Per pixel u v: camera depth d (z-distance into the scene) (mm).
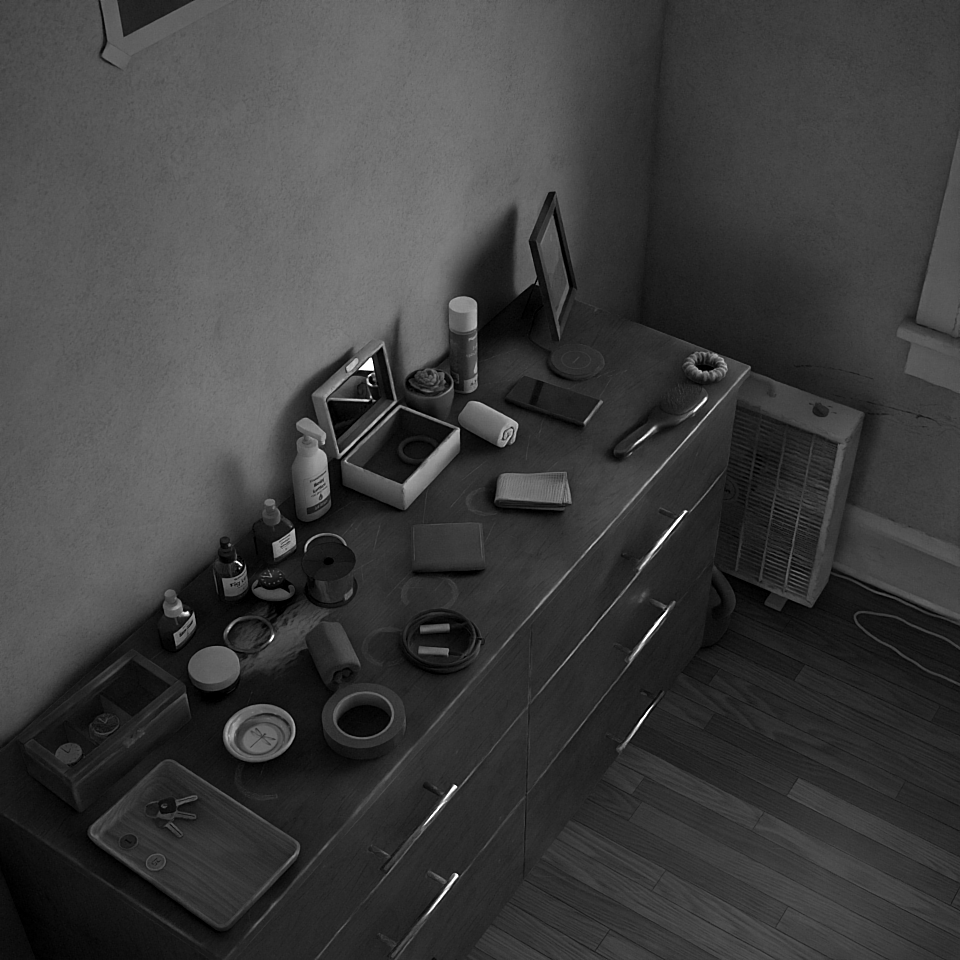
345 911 2069
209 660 2082
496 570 2273
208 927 1818
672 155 3113
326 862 1954
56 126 1706
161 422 2077
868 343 3103
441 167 2446
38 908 2122
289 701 2081
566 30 2624
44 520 1946
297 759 2007
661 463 2458
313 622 2191
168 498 2158
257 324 2181
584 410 2542
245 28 1914
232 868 1875
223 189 1999
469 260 2643
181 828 1919
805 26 2779
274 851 1894
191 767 1995
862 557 3433
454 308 2485
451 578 2260
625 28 2812
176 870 1872
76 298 1841
